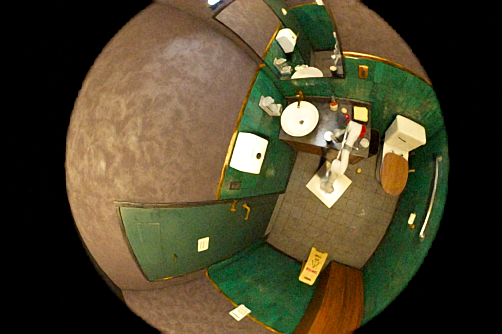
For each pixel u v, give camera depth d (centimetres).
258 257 145.3
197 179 64.7
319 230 141.3
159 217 46.7
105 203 18.9
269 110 98.1
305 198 164.7
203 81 49.3
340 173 46.1
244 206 106.3
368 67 29.9
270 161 124.2
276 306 59.0
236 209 99.5
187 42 30.4
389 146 68.9
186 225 62.4
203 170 66.7
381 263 42.5
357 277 61.0
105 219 16.9
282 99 112.0
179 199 57.2
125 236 26.2
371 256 72.9
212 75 51.5
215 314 37.0
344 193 129.4
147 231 39.6
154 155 41.7
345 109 77.6
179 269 57.9
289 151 157.1
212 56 45.6
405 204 50.3
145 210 39.6
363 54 24.0
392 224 63.8
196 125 55.7
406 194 53.7
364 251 86.1
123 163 28.6
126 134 27.5
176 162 52.1
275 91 99.4
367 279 44.7
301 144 124.4
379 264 44.7
